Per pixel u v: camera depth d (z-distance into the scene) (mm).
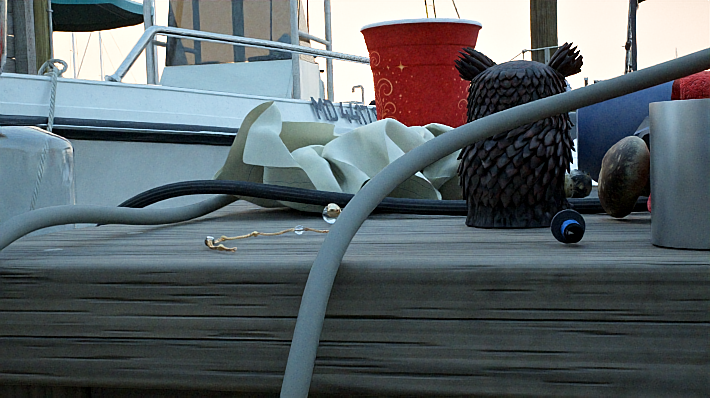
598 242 288
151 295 274
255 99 2525
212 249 302
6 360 287
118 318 277
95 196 2172
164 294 273
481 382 252
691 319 237
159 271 273
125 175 2206
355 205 267
